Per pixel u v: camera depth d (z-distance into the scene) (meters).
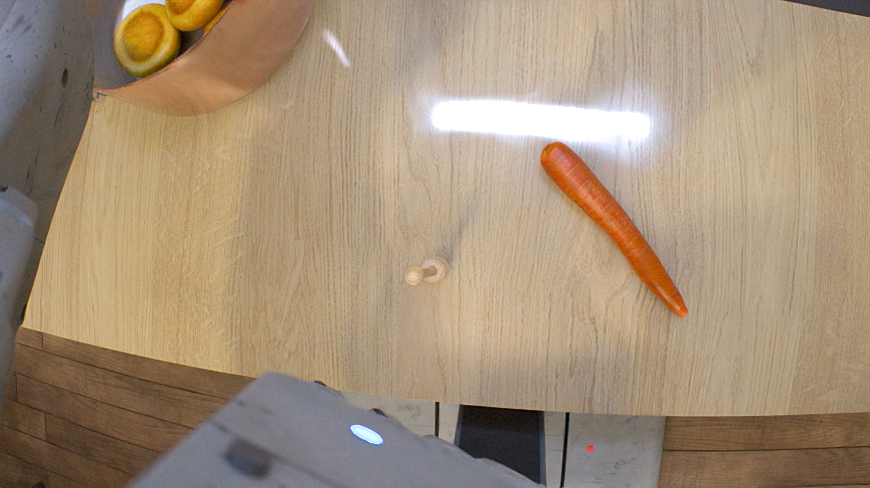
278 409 0.068
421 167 0.458
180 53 0.489
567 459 0.803
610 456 0.794
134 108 0.498
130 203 0.496
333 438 0.068
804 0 0.414
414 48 0.461
